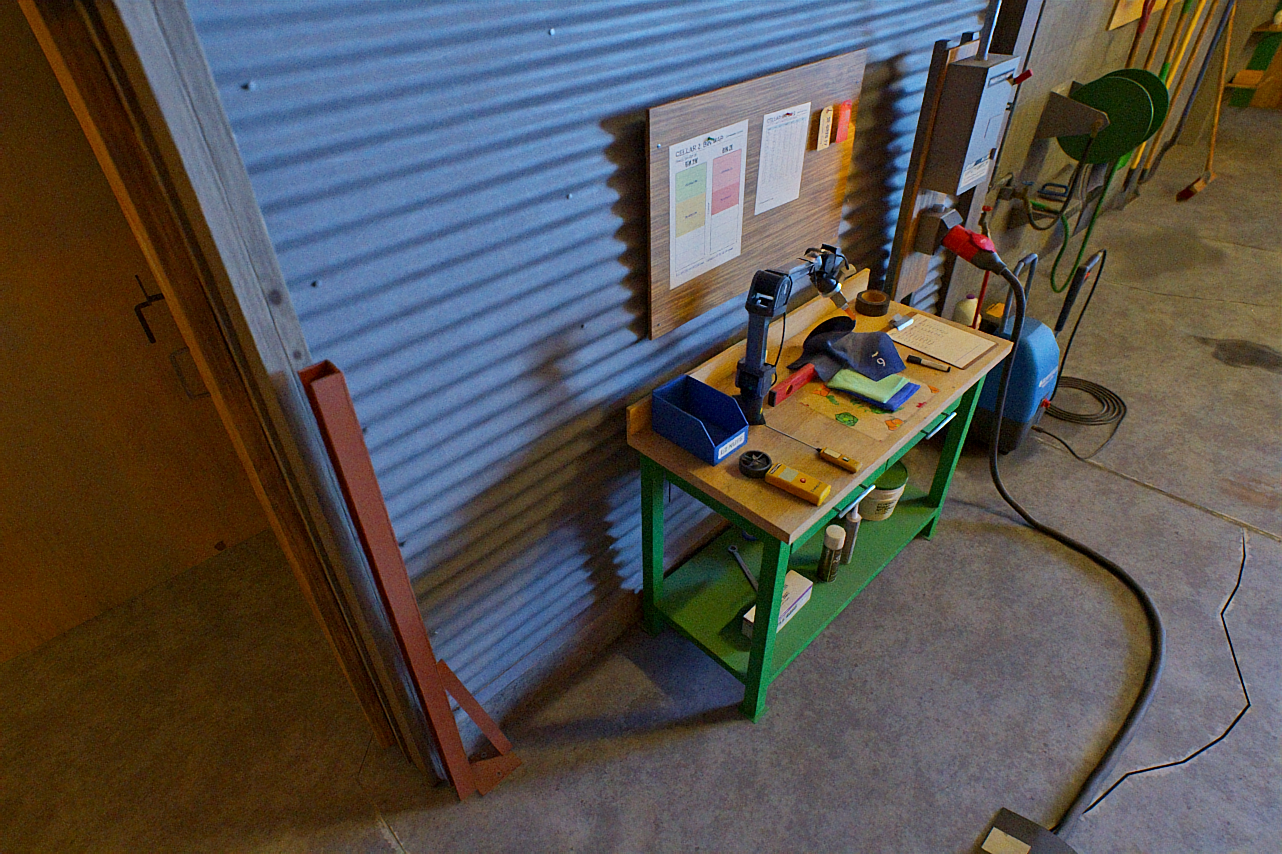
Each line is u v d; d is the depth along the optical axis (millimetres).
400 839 2001
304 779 2149
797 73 1933
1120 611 2523
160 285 1858
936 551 2779
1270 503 2922
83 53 1045
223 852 1995
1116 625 2477
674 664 2420
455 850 1971
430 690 1749
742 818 2009
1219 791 2035
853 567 2515
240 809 2086
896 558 2759
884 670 2369
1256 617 2489
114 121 1100
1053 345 3033
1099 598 2571
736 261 2108
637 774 2121
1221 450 3193
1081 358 3837
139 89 997
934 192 2592
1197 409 3438
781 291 1803
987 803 2019
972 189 3030
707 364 2121
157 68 945
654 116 1642
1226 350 3839
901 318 2439
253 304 1156
